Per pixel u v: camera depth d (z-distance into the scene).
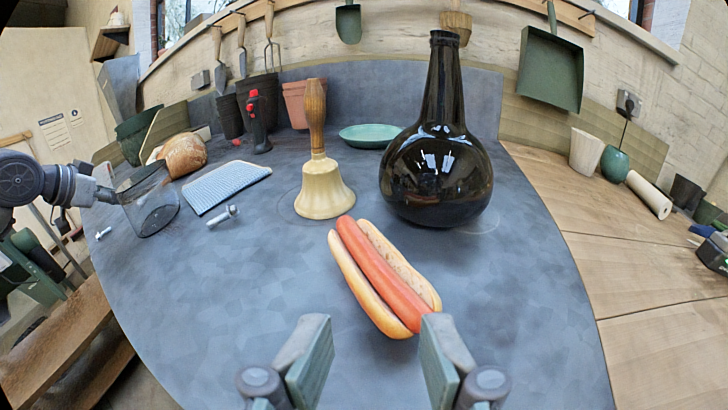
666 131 0.253
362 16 0.484
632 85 0.271
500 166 0.405
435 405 0.051
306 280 0.196
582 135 0.358
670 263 0.117
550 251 0.207
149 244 0.220
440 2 0.408
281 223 0.266
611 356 0.078
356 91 0.603
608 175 0.378
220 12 0.467
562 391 0.078
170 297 0.157
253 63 0.625
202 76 0.637
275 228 0.258
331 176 0.267
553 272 0.181
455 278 0.193
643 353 0.059
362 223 0.212
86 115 0.827
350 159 0.427
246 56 0.590
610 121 0.377
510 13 0.358
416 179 0.210
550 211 0.273
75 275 0.774
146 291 0.153
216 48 0.546
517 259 0.204
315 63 0.575
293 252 0.225
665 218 0.216
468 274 0.195
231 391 0.099
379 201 0.302
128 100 0.675
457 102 0.201
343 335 0.151
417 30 0.481
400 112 0.611
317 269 0.207
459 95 0.199
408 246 0.231
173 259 0.203
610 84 0.325
